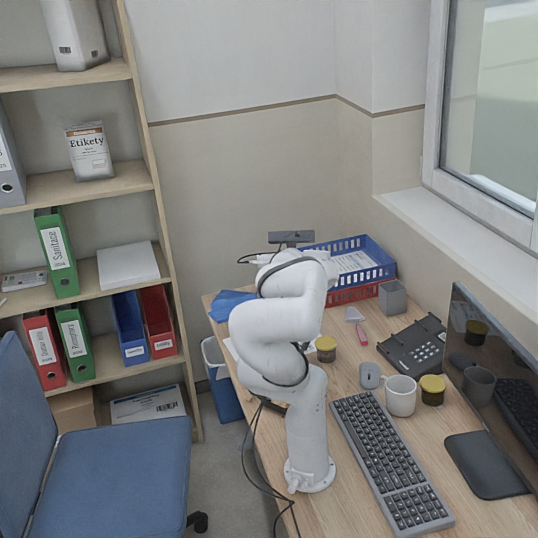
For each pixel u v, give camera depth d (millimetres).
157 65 2289
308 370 1285
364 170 2396
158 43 2260
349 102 2408
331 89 2515
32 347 2282
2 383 1784
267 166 2576
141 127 2097
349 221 2666
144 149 2208
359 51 2234
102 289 2255
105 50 2143
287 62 2418
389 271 2197
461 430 1638
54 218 2104
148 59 2272
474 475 1497
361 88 2276
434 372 1818
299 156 2598
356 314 2139
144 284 2288
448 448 1573
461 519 1412
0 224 2367
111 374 2424
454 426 1652
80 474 1969
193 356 2873
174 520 1801
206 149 2471
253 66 2388
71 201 2084
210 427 2762
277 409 1735
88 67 2049
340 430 1666
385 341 1949
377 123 2247
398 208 2250
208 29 2287
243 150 2516
